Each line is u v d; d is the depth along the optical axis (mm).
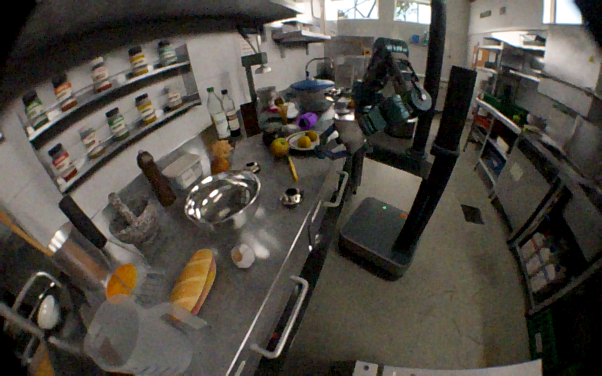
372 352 814
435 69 415
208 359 234
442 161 616
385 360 765
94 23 190
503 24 1298
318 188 559
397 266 969
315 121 905
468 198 1616
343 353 834
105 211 433
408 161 652
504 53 1444
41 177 218
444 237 1324
